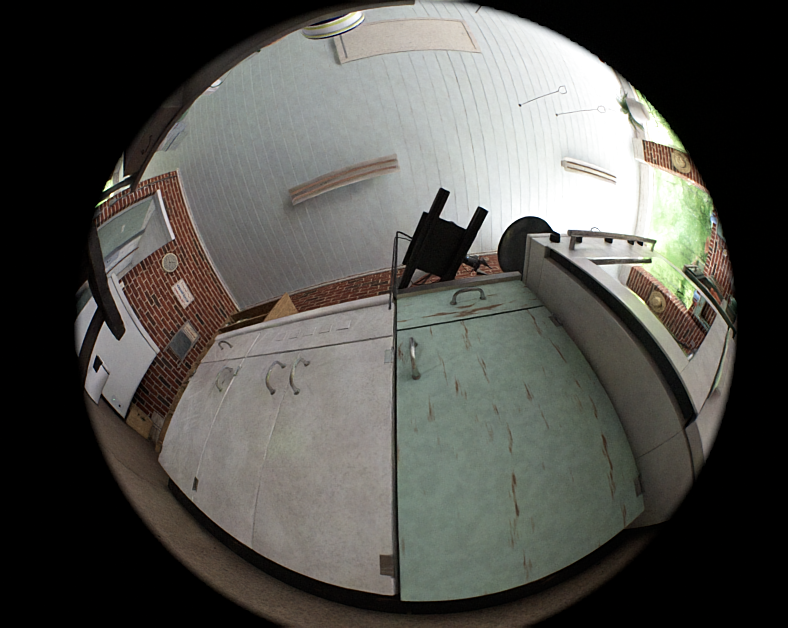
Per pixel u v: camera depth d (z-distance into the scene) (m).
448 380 0.396
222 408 0.422
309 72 0.644
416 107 1.129
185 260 1.488
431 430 0.321
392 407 0.384
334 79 0.795
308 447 0.325
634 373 0.195
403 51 0.572
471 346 0.452
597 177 1.272
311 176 1.558
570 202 1.658
